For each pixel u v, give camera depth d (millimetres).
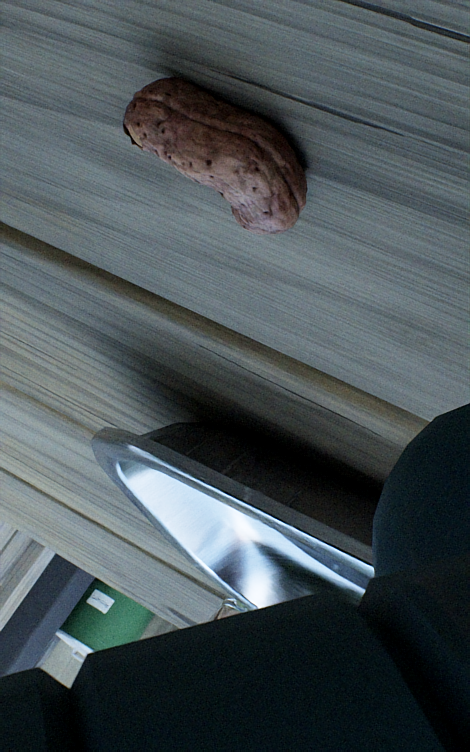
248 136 221
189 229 285
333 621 51
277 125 226
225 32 212
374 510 345
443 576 54
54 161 298
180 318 341
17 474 674
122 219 303
